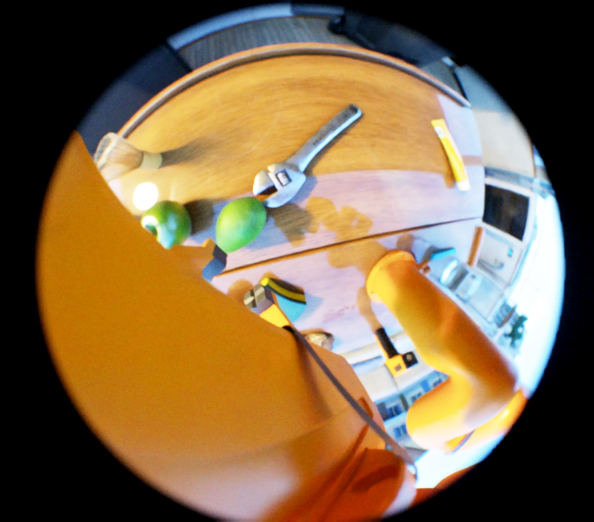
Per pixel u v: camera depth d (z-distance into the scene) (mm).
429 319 138
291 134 147
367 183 185
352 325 338
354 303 298
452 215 214
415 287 180
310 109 128
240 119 126
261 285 94
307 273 250
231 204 143
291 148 157
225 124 126
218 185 169
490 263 977
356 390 64
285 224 207
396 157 164
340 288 273
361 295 289
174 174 146
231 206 142
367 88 102
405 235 231
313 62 77
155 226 124
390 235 230
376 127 140
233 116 122
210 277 65
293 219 205
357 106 123
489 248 964
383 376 1096
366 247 236
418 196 195
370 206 203
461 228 232
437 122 112
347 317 319
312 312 297
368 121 136
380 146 156
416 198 197
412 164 168
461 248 264
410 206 204
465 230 236
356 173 178
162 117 87
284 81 99
